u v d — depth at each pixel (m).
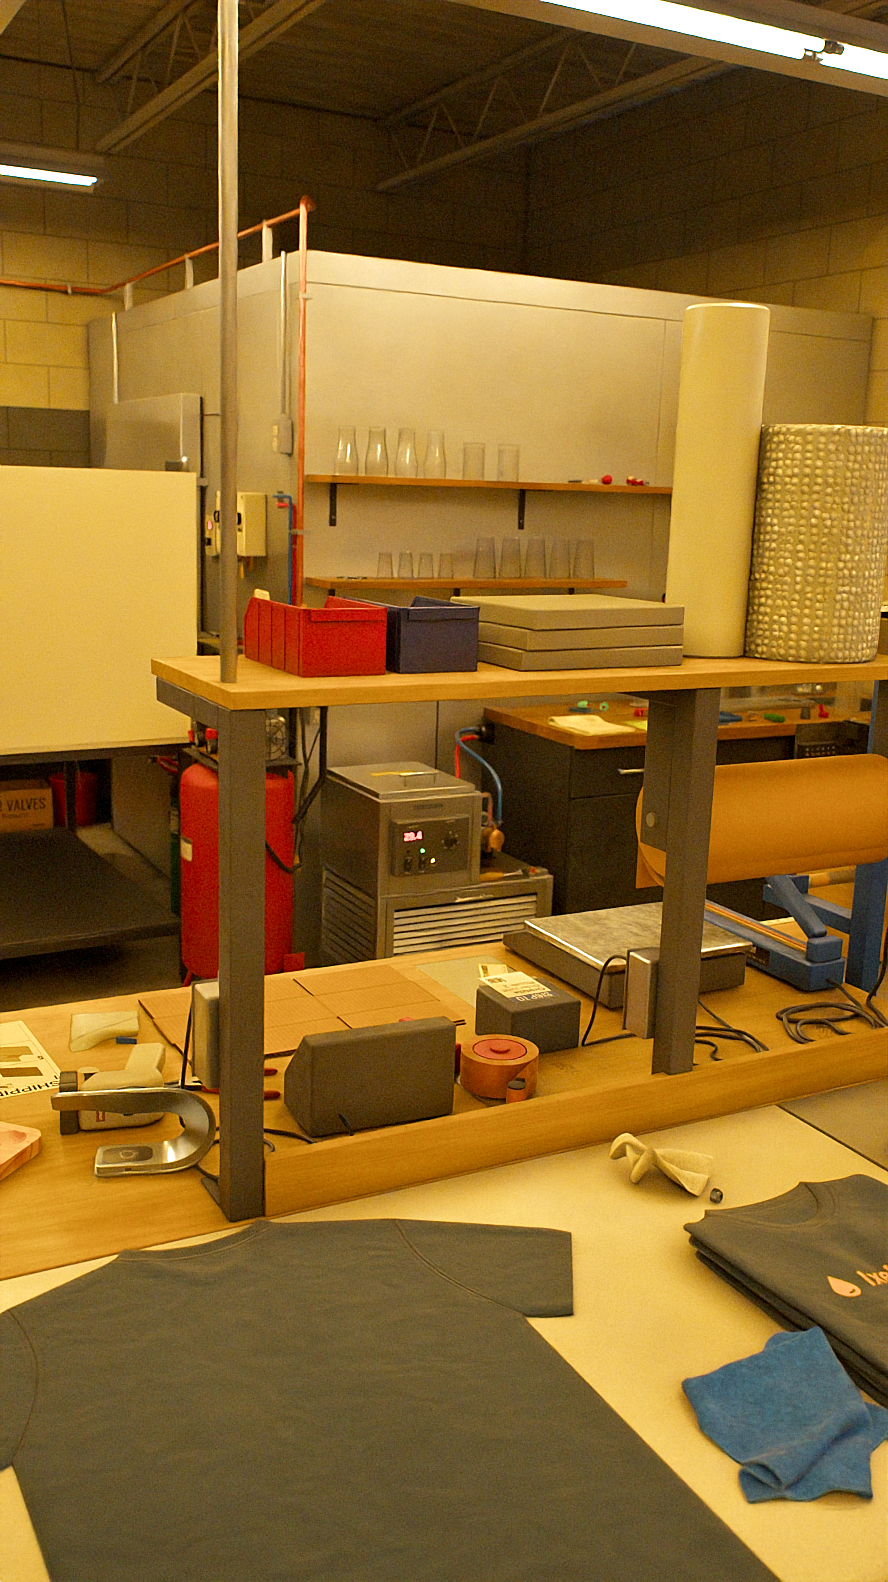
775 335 5.455
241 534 4.946
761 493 1.832
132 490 4.379
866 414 5.742
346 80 6.667
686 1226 1.511
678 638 1.760
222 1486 1.142
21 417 6.852
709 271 6.546
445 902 4.561
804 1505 1.149
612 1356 1.339
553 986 2.118
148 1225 1.546
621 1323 1.393
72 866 5.393
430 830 4.427
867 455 1.785
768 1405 1.255
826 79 4.053
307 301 4.546
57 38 6.176
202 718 1.514
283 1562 1.064
